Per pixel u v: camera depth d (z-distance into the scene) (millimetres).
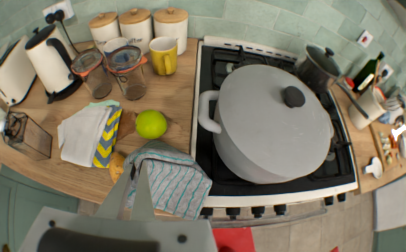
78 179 320
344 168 384
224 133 257
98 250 54
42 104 412
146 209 133
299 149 221
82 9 437
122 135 385
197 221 102
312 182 362
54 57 323
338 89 556
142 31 454
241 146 231
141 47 504
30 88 435
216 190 348
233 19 510
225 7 470
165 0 454
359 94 572
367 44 402
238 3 449
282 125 232
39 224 66
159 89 461
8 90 323
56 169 322
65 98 425
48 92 400
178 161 291
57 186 301
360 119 425
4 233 227
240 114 247
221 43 587
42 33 264
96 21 416
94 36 443
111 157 323
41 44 266
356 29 378
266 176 238
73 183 313
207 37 575
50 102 370
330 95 538
